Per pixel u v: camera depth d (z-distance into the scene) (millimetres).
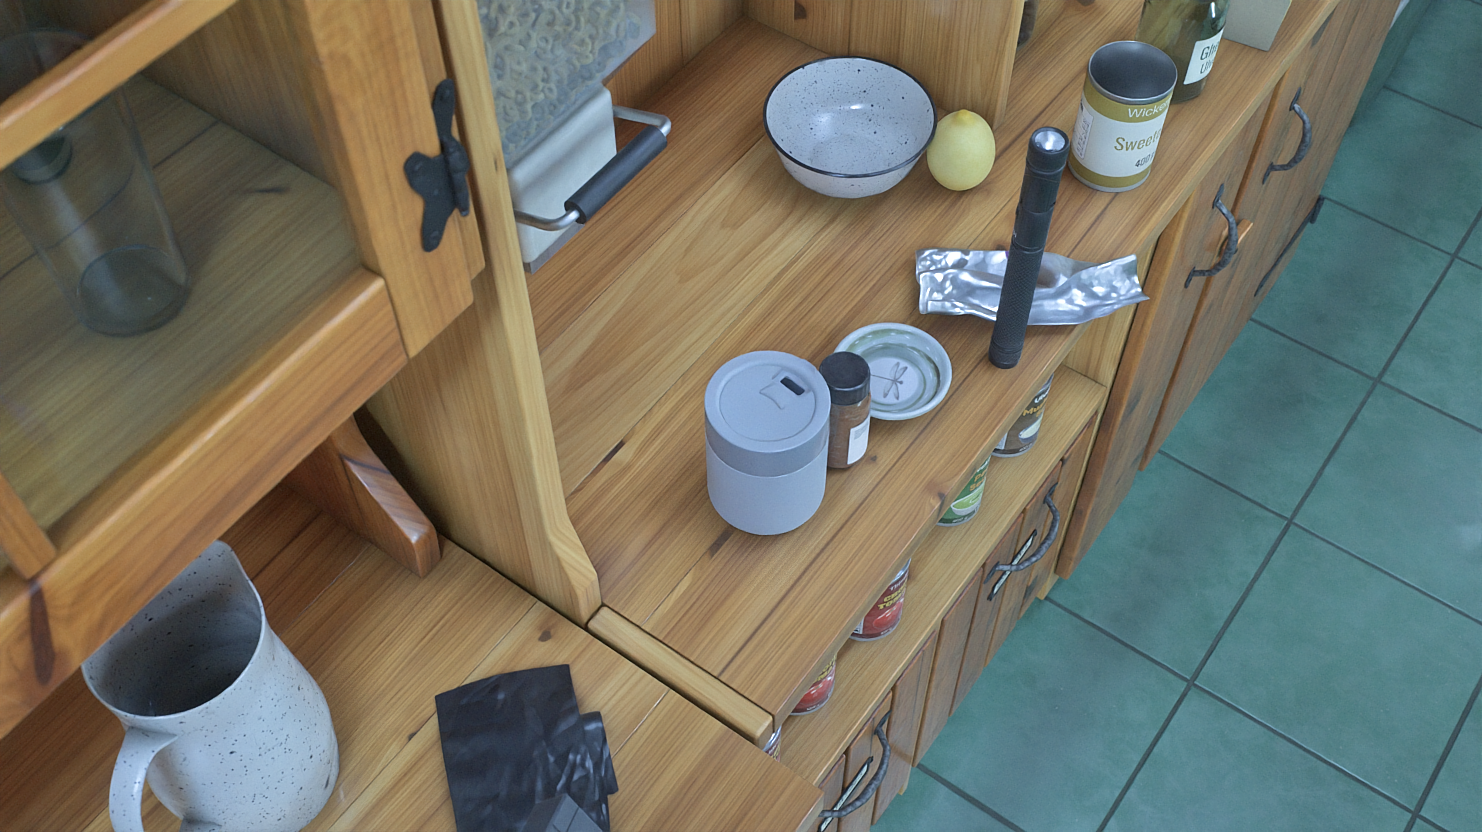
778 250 1353
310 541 1183
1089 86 1327
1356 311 2473
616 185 1007
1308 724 2061
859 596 1152
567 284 1331
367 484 1096
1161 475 2293
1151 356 1727
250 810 983
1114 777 2019
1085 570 2200
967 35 1372
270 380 663
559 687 1101
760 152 1423
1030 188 1110
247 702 918
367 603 1151
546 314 1312
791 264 1343
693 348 1290
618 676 1115
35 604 609
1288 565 2203
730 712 1099
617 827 1050
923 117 1384
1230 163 1547
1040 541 1859
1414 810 1993
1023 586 1908
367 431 1142
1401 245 2555
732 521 1171
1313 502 2264
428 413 1044
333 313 683
